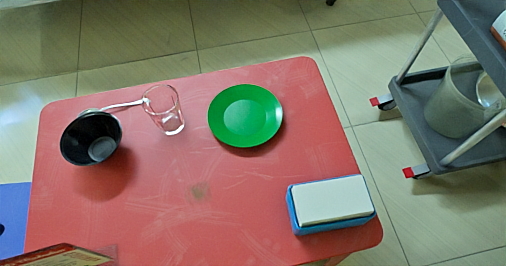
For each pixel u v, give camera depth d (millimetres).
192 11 1487
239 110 670
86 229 565
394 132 1163
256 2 1506
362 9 1471
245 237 554
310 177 603
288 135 646
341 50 1354
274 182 600
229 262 535
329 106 677
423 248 971
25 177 1108
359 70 1302
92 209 582
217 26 1436
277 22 1440
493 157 944
